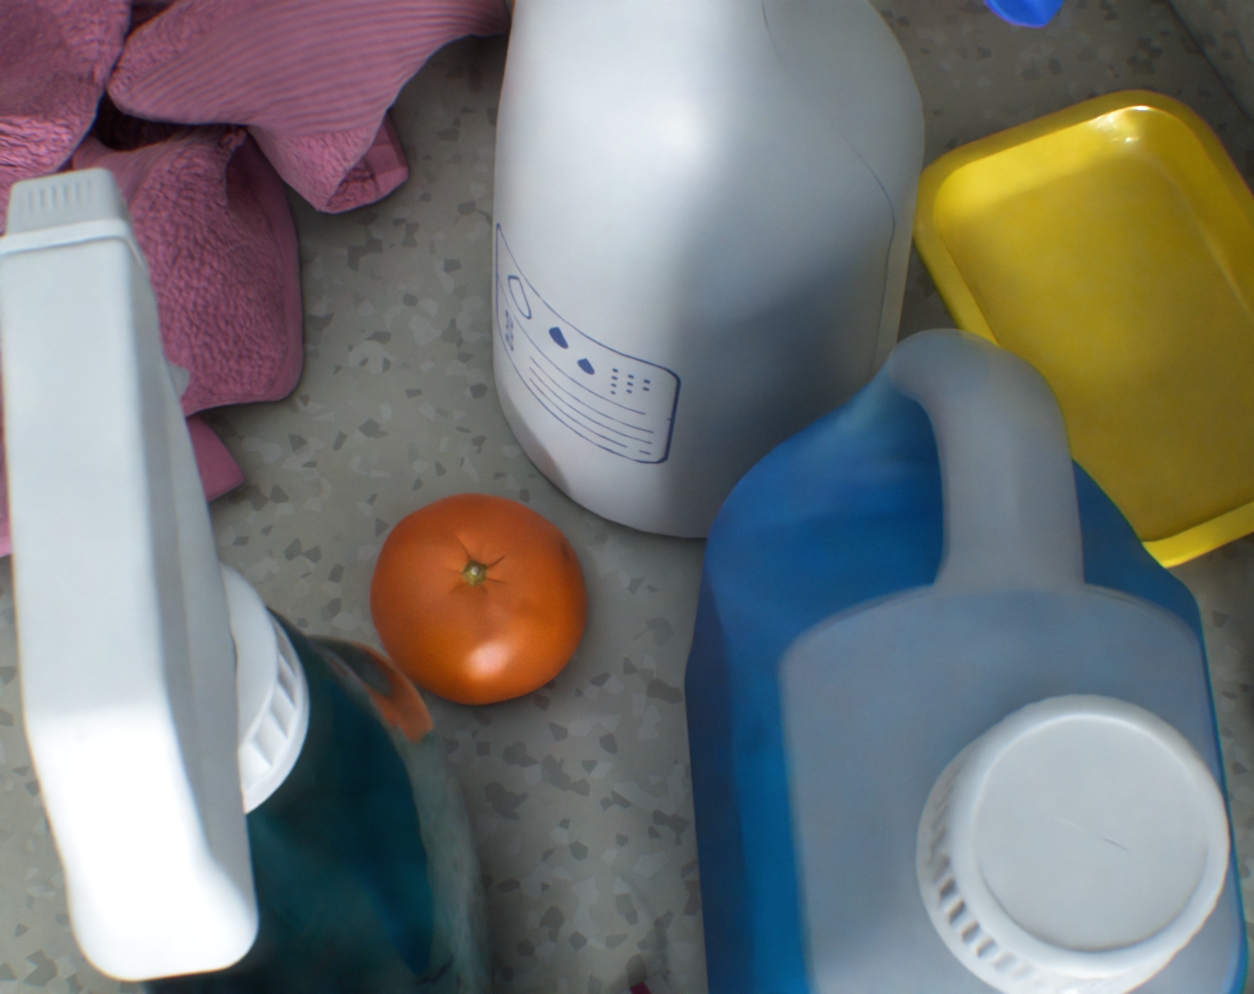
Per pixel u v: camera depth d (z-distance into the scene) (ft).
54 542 0.743
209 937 0.774
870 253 1.367
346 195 1.800
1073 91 1.884
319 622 1.704
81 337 0.770
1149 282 1.801
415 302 1.805
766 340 1.404
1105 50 1.900
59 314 0.773
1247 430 1.752
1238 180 1.786
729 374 1.442
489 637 1.581
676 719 1.677
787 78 1.290
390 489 1.745
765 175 1.299
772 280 1.338
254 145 1.840
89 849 0.742
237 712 0.834
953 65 1.892
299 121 1.668
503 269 1.517
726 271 1.328
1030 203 1.827
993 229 1.818
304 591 1.713
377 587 1.619
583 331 1.444
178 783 0.738
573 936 1.616
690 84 1.258
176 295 1.657
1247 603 1.712
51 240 0.783
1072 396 1.762
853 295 1.409
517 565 1.596
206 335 1.679
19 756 1.663
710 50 1.242
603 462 1.620
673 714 1.678
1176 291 1.798
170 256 1.648
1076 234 1.817
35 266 0.779
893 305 1.521
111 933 0.764
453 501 1.629
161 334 1.654
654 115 1.272
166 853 0.746
